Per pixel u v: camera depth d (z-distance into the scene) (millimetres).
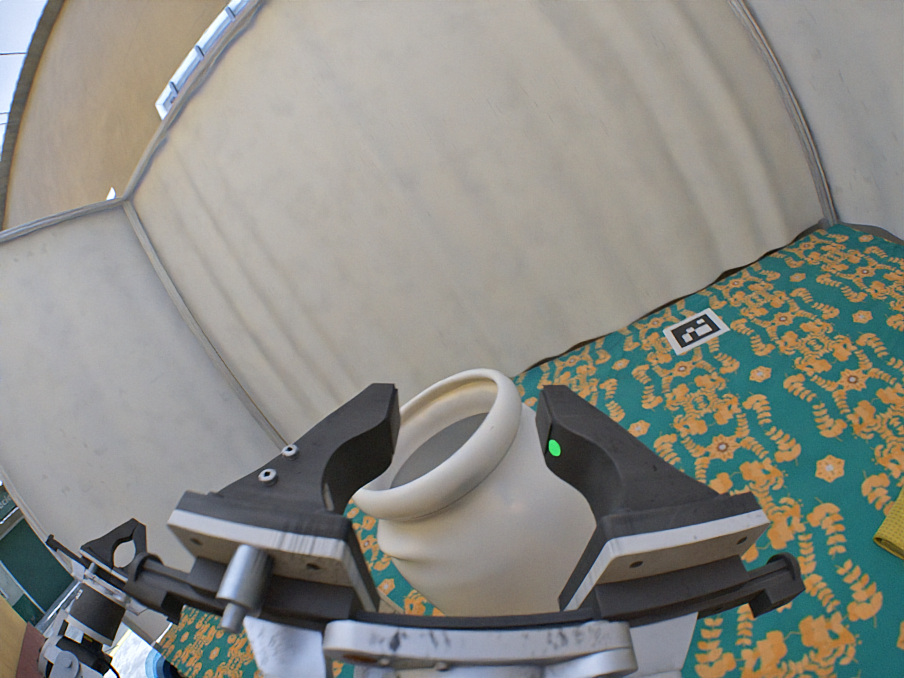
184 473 818
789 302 438
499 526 206
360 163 718
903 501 136
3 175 1063
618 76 539
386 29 583
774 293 480
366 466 114
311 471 92
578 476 113
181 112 743
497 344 799
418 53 590
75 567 217
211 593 61
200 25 657
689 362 497
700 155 551
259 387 1050
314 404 1015
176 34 674
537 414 136
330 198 761
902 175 258
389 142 689
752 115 494
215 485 878
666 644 56
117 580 241
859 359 274
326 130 705
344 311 881
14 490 388
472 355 853
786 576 62
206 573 64
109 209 843
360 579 72
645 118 560
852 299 339
